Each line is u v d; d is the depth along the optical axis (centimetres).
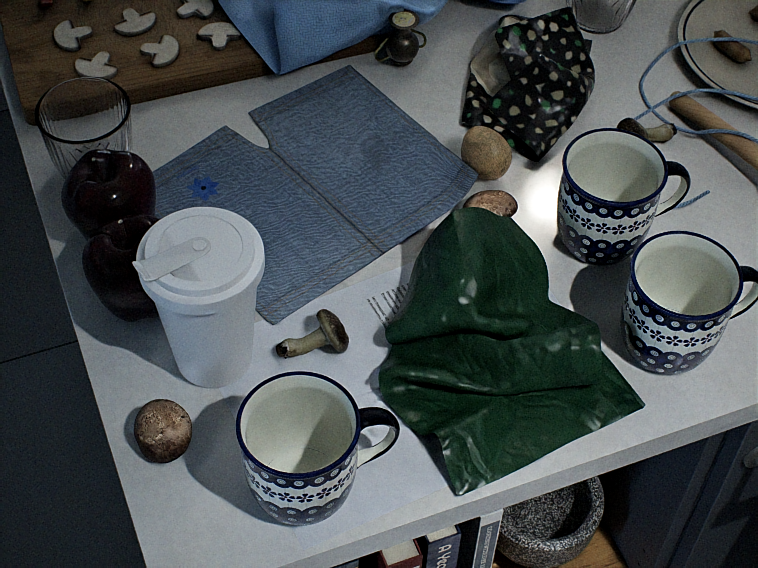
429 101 126.8
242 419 93.0
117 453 101.4
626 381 106.5
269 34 127.6
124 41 128.0
